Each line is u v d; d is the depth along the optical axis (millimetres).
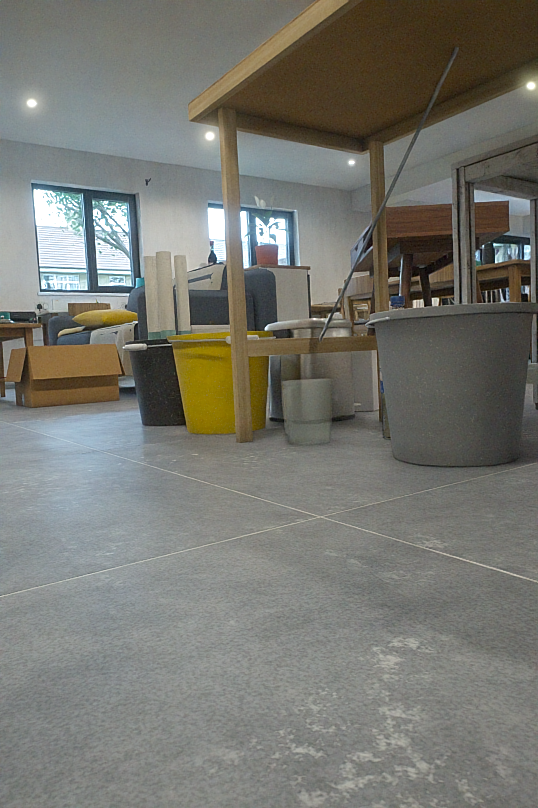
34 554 655
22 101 5303
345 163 7521
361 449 1237
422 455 1031
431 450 1018
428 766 293
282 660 401
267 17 4178
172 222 7244
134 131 6125
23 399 3117
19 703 366
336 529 690
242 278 1401
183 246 7338
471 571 542
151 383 1846
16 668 409
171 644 432
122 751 316
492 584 510
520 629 428
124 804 278
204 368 1570
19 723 345
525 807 264
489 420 990
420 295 5763
